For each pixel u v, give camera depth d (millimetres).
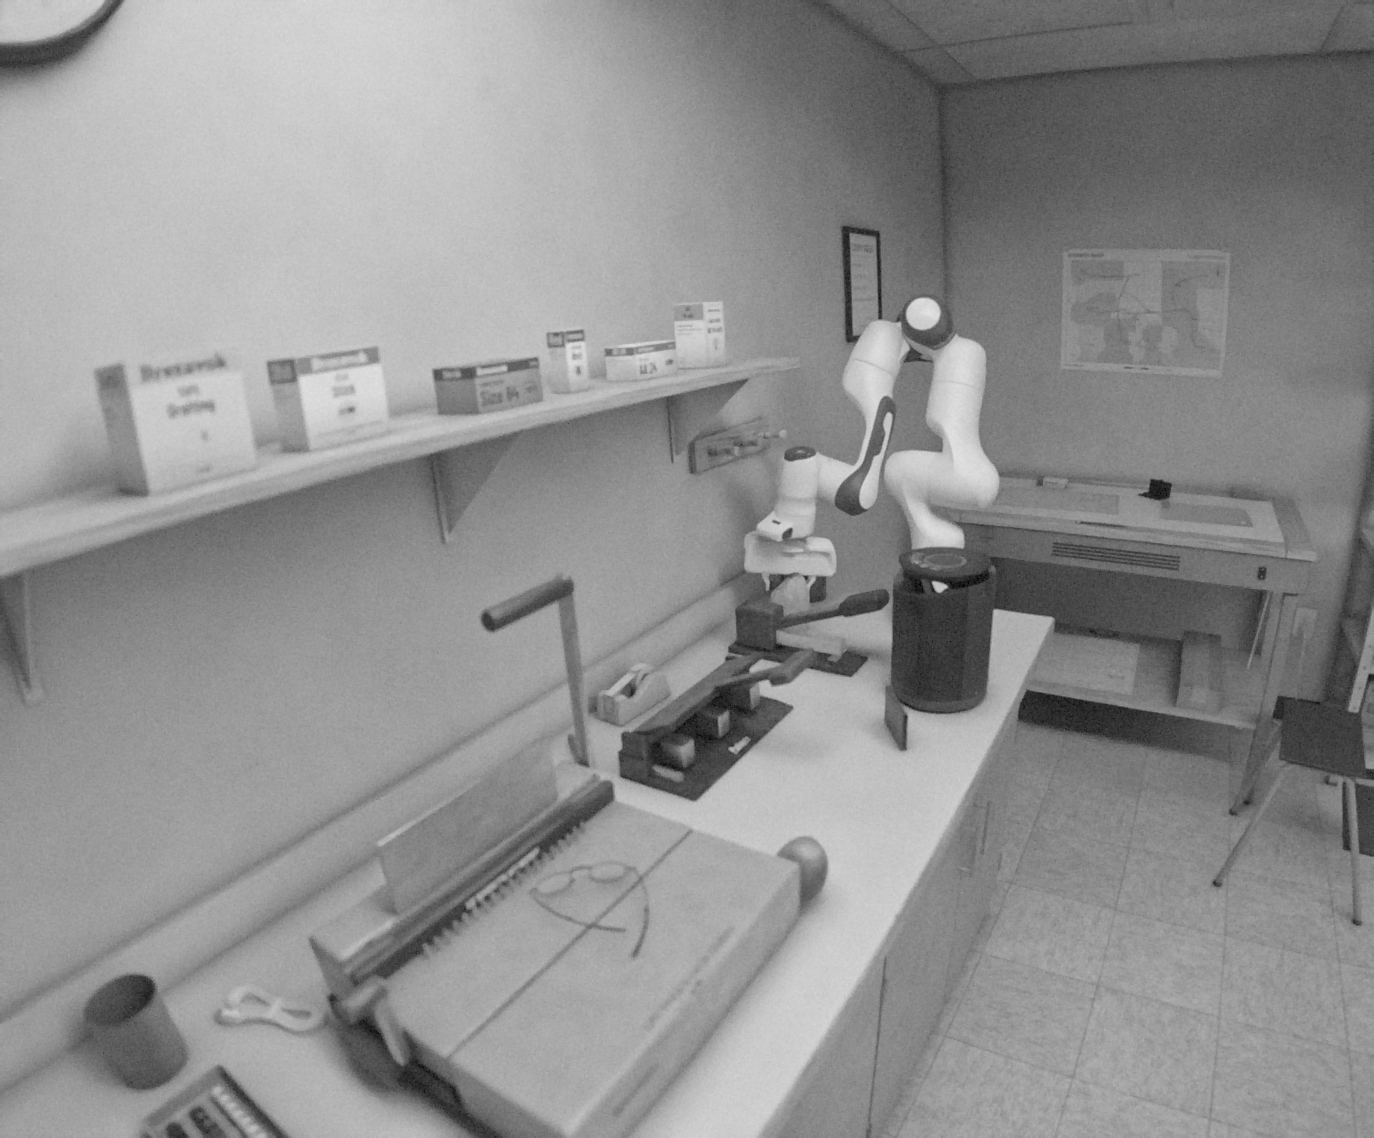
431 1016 704
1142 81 2404
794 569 1745
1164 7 1804
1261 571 2104
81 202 686
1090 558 2403
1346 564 2495
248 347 875
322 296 946
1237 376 2548
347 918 784
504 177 1161
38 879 722
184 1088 676
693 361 1413
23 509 659
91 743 769
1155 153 2466
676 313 1401
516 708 1343
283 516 947
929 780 1190
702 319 1376
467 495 1121
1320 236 2246
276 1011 804
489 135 1122
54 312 685
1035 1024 1679
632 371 1241
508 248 1192
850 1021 1048
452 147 1071
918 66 2540
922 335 1564
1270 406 2510
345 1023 779
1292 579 2061
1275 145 2234
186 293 800
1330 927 1769
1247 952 1756
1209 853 2140
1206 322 2552
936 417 1591
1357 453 2377
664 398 1585
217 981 853
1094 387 2858
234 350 686
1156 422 2764
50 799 732
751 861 907
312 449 799
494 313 1190
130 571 792
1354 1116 1275
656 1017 697
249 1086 710
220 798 908
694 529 1736
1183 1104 1400
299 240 905
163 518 606
